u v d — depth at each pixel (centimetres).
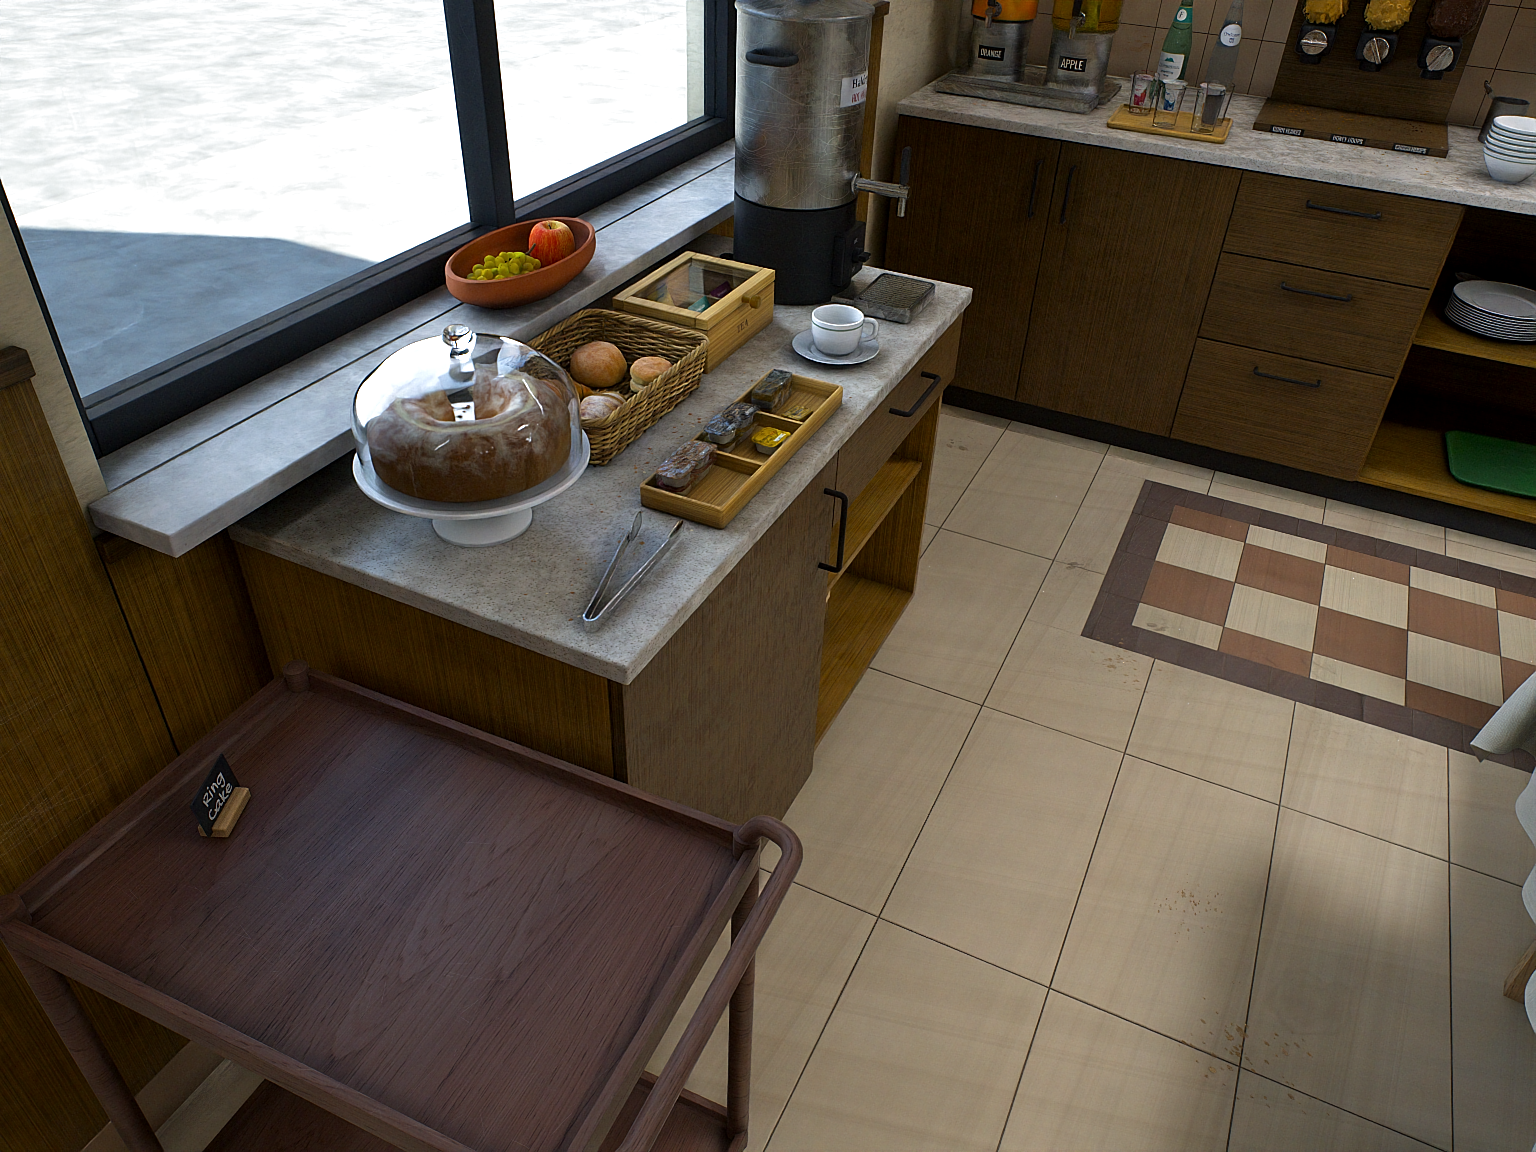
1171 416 321.1
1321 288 286.2
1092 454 336.2
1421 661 263.2
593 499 149.5
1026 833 216.2
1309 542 302.1
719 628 147.6
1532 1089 177.8
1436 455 319.5
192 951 108.0
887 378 181.9
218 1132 164.3
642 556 139.4
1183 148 282.1
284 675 136.4
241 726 131.7
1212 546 298.7
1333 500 320.2
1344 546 301.2
